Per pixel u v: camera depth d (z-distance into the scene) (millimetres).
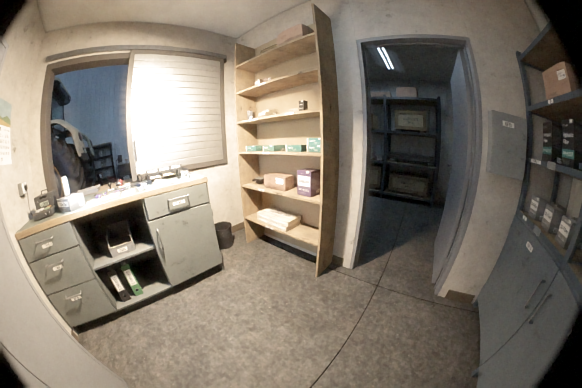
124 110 5420
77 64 633
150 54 1152
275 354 849
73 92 3264
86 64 724
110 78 4418
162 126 1494
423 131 2694
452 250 995
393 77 2962
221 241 2012
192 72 1561
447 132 2677
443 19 508
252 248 2075
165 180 1268
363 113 1216
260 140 1993
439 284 1042
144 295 1097
